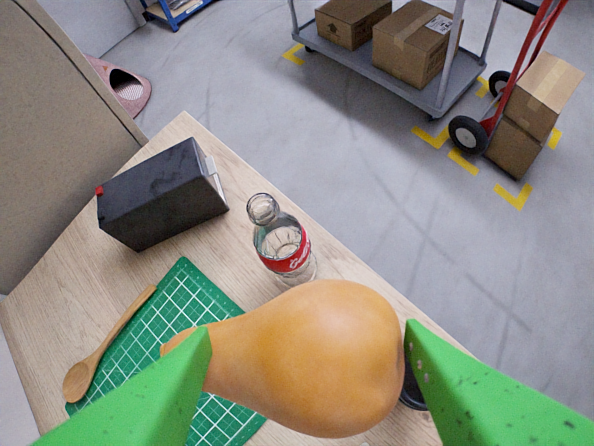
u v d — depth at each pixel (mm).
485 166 1423
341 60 1589
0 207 396
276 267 315
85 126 444
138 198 368
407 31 1300
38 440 57
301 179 1507
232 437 333
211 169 403
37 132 382
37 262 502
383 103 1628
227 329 136
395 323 121
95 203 494
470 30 1820
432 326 362
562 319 1106
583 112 1482
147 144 526
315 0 2098
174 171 375
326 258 411
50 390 375
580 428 56
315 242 421
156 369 91
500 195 1358
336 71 1756
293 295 124
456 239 1311
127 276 434
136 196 369
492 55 1710
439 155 1473
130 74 1793
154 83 1943
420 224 1357
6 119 341
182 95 1845
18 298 442
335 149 1549
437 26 1302
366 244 1353
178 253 438
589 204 1276
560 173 1359
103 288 431
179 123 533
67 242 472
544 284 1177
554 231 1256
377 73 1526
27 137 374
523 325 1130
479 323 1166
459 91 1401
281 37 1945
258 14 2102
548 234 1256
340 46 1636
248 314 138
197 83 1868
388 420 326
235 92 1786
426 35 1281
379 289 388
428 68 1354
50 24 319
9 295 447
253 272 415
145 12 2272
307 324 109
